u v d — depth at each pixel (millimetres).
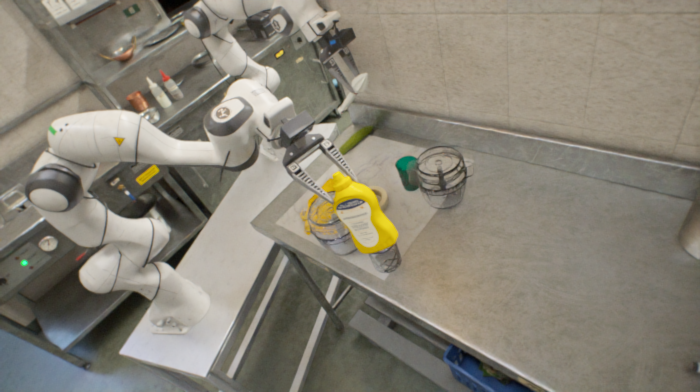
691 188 921
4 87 2084
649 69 827
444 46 1107
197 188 2488
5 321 1872
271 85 1638
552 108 1032
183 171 2386
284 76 2762
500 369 838
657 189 976
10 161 2195
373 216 793
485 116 1192
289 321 2061
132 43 2302
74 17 1938
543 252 962
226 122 814
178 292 1232
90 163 844
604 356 770
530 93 1042
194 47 2765
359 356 1817
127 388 2069
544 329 837
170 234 2527
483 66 1074
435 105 1291
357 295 2049
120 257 1063
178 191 2327
